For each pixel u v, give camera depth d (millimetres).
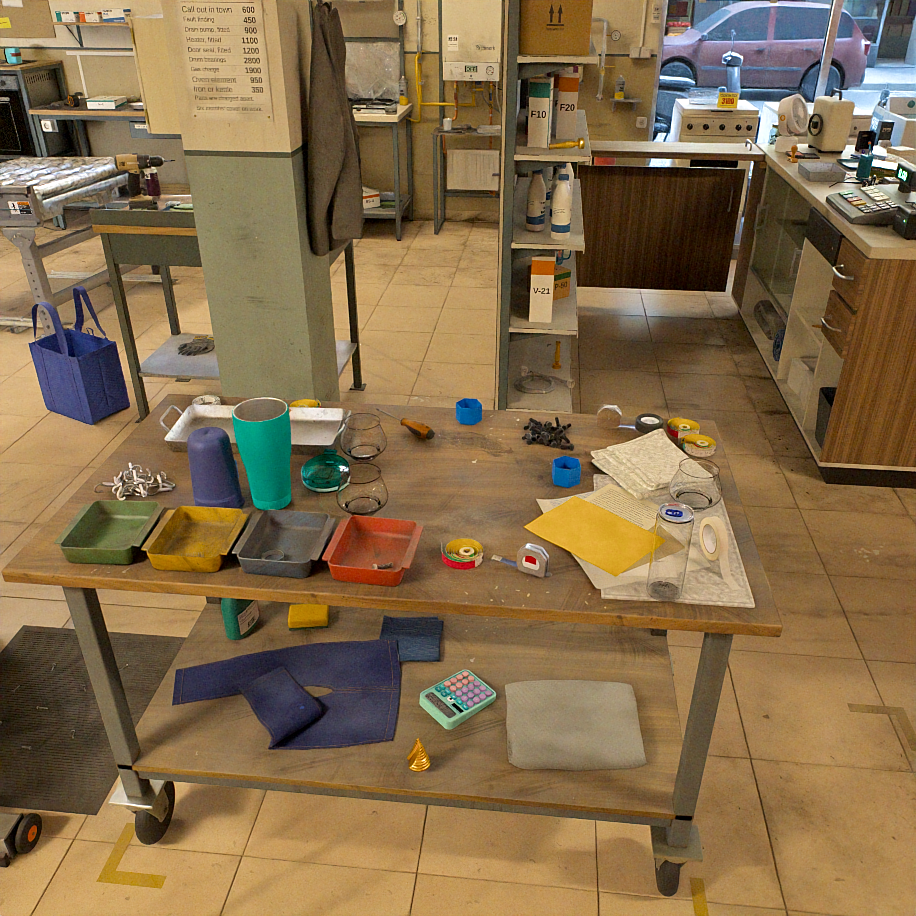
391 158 6589
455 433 1849
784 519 3083
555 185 3316
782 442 3591
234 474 1558
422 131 6463
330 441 1809
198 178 2777
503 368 3421
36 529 3012
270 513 1519
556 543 1487
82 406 3670
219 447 1509
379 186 6708
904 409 3087
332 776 1731
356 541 1490
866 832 1960
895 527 3042
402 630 2101
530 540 1501
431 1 6010
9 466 3394
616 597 1359
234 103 2640
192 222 3239
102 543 1482
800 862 1893
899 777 2095
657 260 4866
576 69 3557
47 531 1520
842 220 3109
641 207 4725
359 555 1454
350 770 1744
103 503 1544
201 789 2057
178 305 5039
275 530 1519
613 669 2000
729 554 1459
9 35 6408
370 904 1804
